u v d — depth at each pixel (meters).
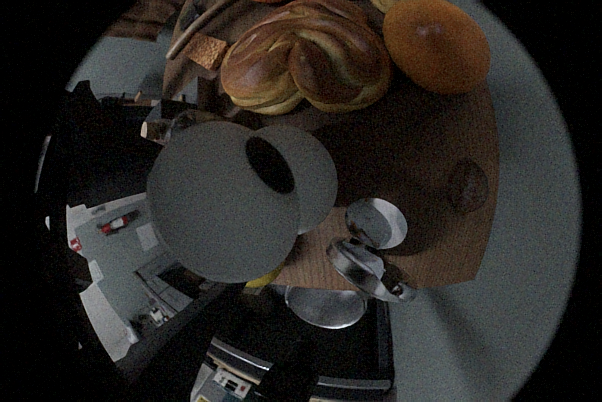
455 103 0.080
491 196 0.092
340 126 0.122
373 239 0.147
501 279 0.081
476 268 0.119
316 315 0.543
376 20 0.066
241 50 0.075
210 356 0.517
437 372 0.137
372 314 1.257
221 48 0.101
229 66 0.084
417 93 0.090
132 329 0.709
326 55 0.075
